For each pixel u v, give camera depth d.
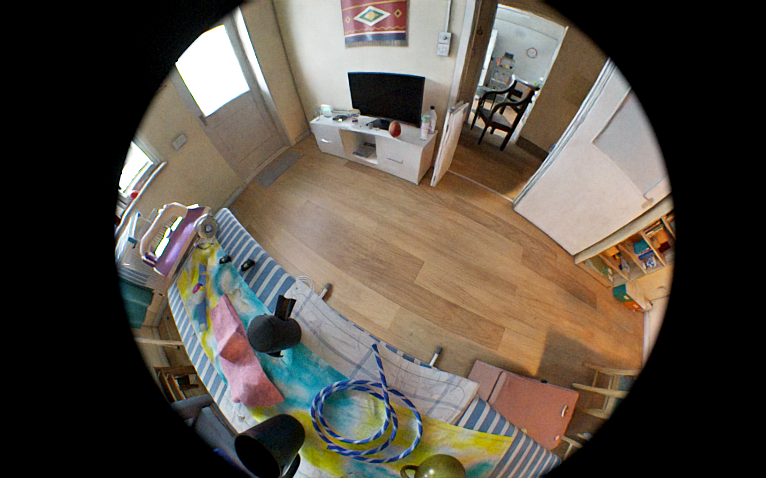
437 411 0.175
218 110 0.950
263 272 0.278
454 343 0.958
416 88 0.933
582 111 0.529
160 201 0.665
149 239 0.175
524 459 0.094
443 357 0.916
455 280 1.166
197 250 0.291
